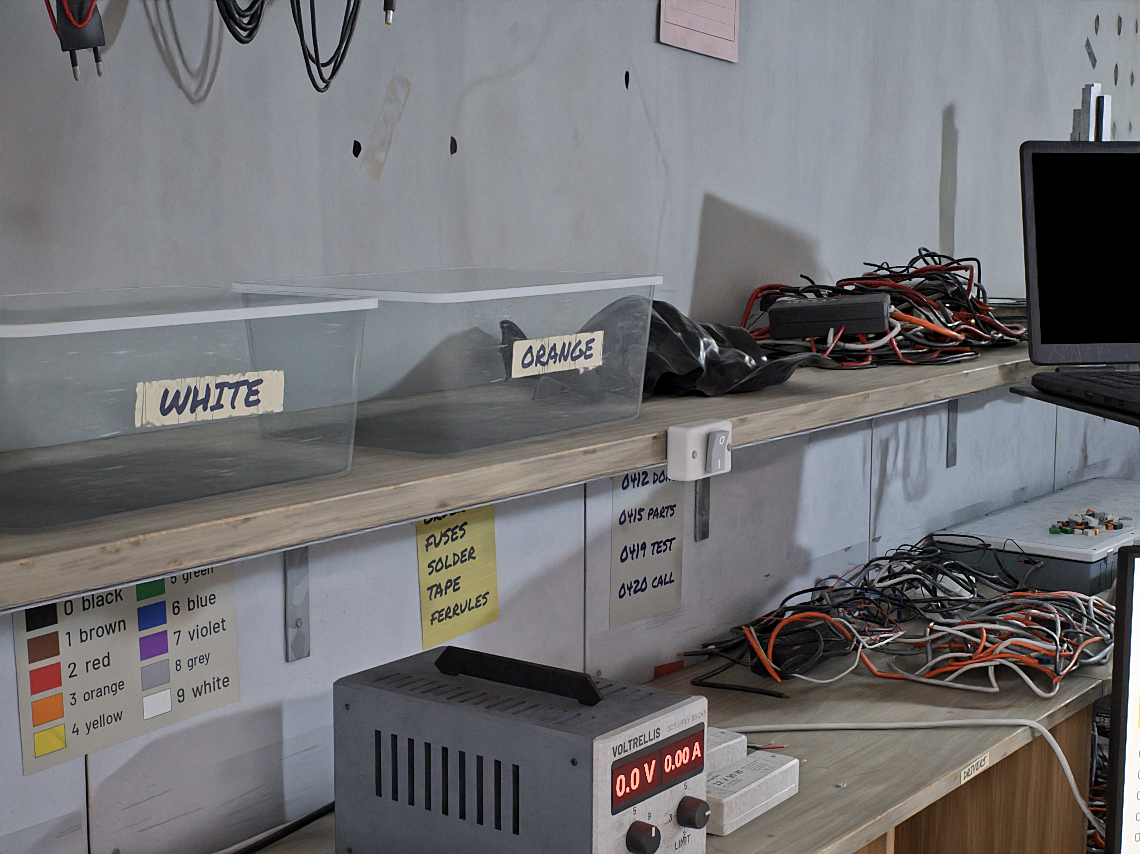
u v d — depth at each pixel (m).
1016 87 2.502
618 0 1.731
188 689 1.351
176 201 1.313
